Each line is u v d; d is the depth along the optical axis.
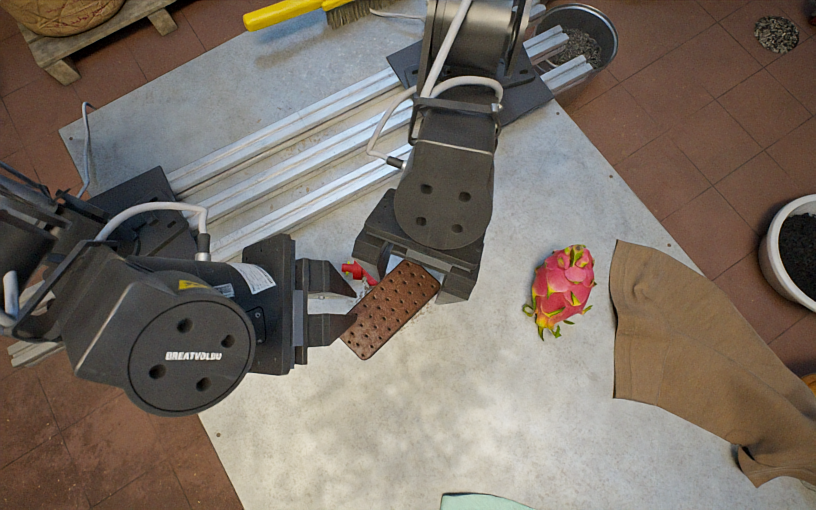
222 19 1.693
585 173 0.646
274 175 0.623
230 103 0.683
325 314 0.323
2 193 0.211
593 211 0.630
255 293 0.293
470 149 0.230
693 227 1.453
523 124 0.668
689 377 0.566
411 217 0.262
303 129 0.641
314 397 0.568
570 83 0.671
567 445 0.549
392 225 0.364
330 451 0.550
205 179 0.627
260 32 0.717
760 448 0.515
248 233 0.597
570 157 0.653
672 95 1.584
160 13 1.593
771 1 1.687
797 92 1.581
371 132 0.633
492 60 0.273
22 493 1.265
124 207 0.600
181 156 0.660
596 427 0.554
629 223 0.625
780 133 1.539
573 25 1.450
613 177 0.643
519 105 0.635
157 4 1.570
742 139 1.535
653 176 1.502
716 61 1.619
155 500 1.256
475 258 0.355
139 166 0.656
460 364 0.576
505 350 0.580
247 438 0.555
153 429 1.307
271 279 0.307
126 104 0.685
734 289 1.397
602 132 1.548
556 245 0.617
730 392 0.551
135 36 1.676
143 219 0.585
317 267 0.328
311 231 0.627
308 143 0.663
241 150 0.629
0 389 1.342
